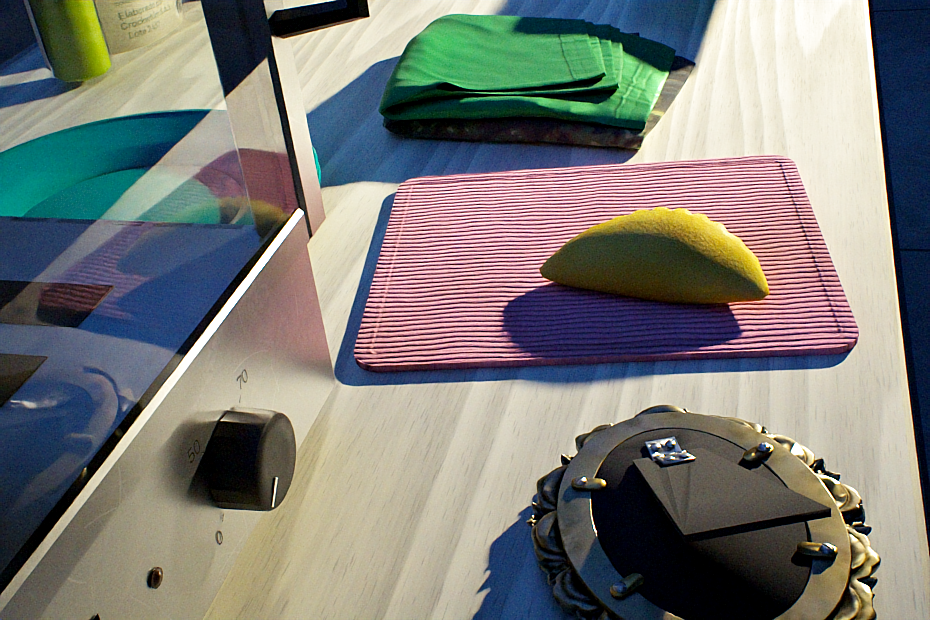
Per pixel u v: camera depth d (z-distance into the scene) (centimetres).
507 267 52.0
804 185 56.2
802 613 32.6
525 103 62.7
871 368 43.5
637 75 66.7
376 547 38.2
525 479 40.3
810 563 34.2
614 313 47.9
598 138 61.6
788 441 39.1
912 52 270.2
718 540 35.3
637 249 48.3
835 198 54.8
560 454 41.2
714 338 45.6
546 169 60.1
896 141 233.2
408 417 44.0
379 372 46.7
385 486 40.7
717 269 47.1
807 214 53.1
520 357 45.9
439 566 37.2
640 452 39.1
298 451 43.0
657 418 40.5
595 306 48.5
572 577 35.0
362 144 66.1
